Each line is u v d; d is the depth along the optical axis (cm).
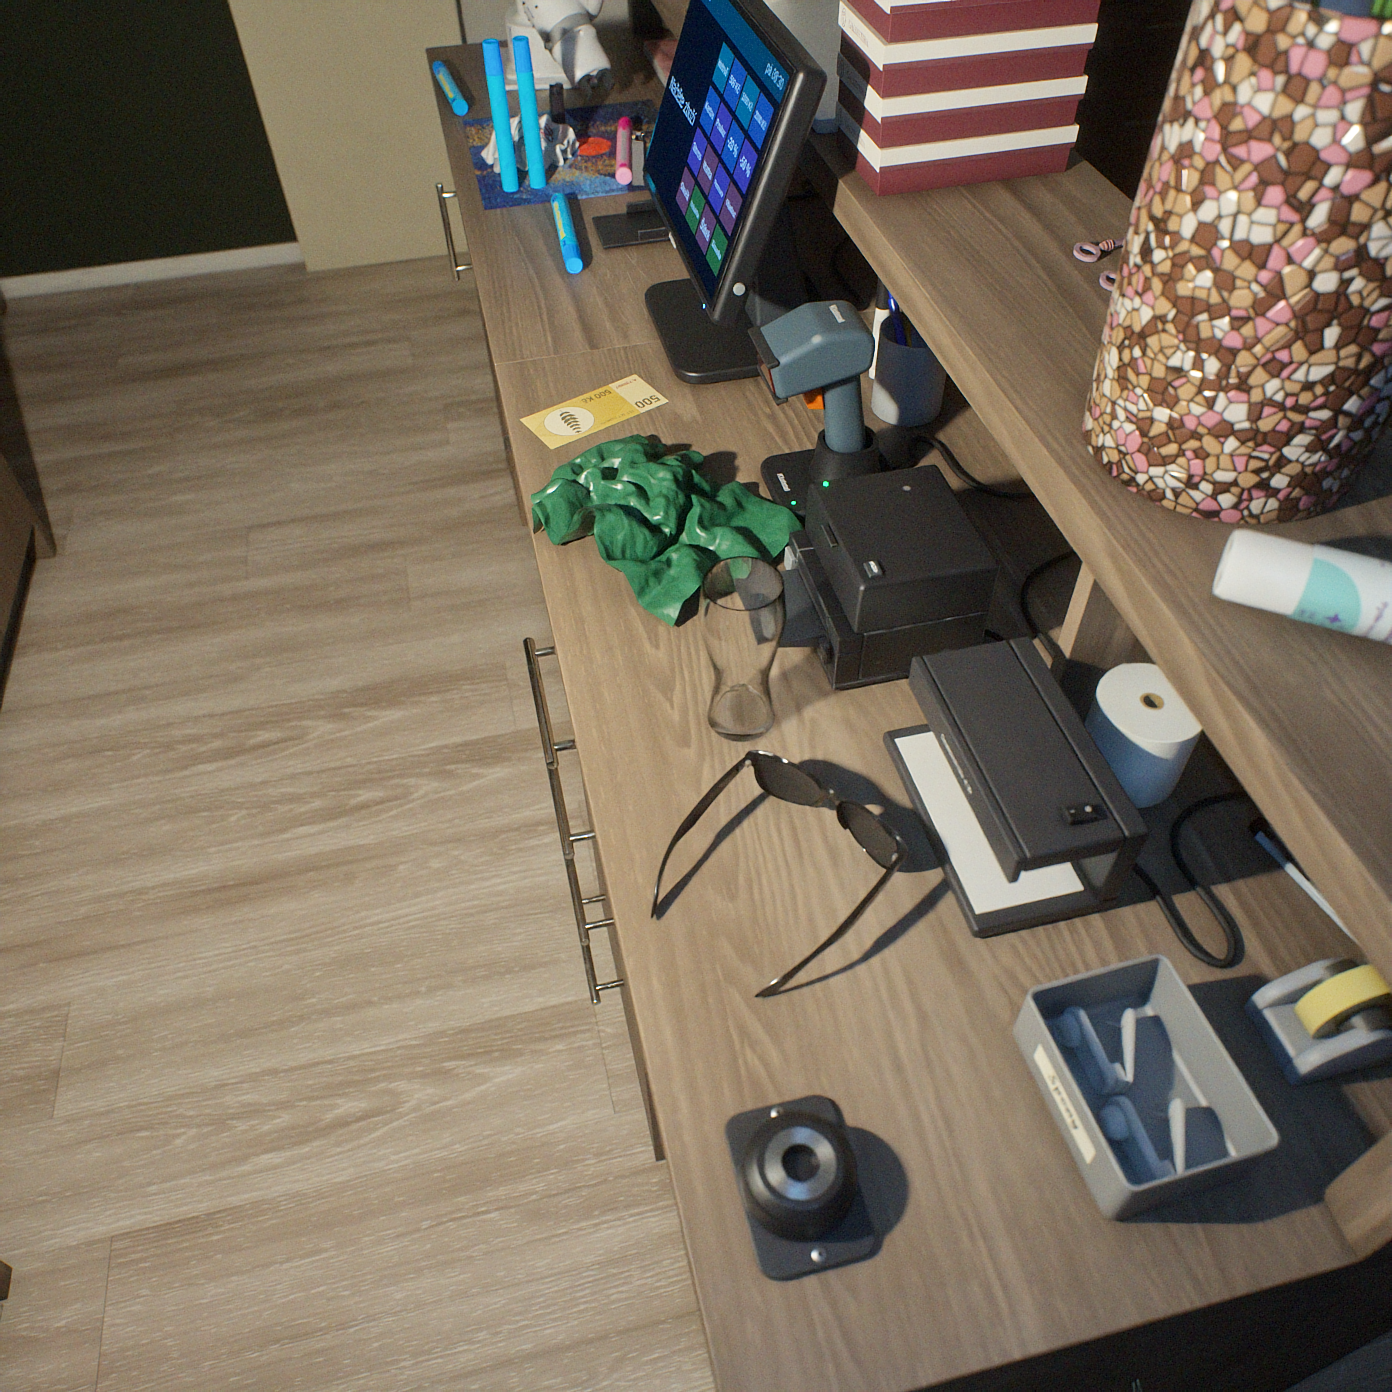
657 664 98.4
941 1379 61.6
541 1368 141.4
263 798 202.8
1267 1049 73.8
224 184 320.2
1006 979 77.5
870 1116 71.3
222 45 295.7
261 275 334.3
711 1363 62.9
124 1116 164.0
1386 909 56.1
